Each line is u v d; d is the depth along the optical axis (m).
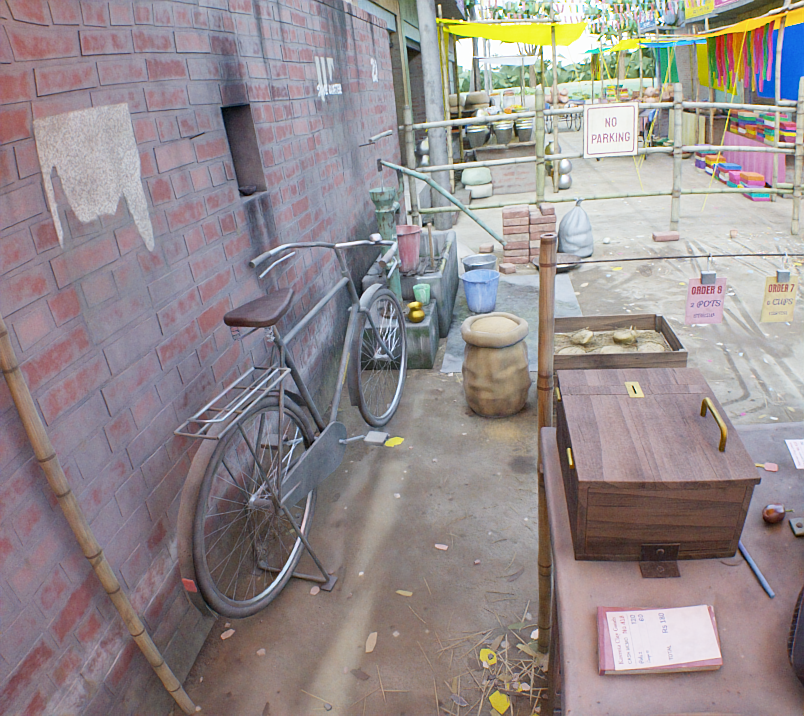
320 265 3.018
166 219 1.663
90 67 1.296
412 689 1.547
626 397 0.992
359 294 3.803
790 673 0.625
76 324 1.292
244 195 2.333
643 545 0.837
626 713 0.622
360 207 3.905
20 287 1.115
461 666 1.600
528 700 1.464
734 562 0.814
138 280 1.524
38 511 1.131
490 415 2.780
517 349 2.637
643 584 0.814
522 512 2.162
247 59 2.213
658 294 4.033
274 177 2.455
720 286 1.078
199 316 1.823
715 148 4.947
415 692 1.537
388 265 3.275
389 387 3.202
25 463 1.108
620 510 0.819
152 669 1.465
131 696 1.335
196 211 1.824
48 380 1.194
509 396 2.673
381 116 4.671
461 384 3.140
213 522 1.867
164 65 1.638
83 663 1.186
